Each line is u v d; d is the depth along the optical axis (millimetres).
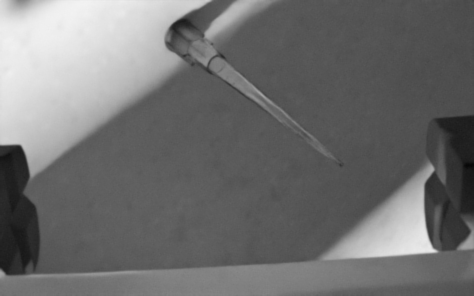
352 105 202
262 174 196
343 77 195
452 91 225
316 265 55
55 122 154
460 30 212
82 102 156
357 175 219
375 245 242
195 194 187
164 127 171
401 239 250
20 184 101
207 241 198
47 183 161
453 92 225
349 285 51
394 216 240
